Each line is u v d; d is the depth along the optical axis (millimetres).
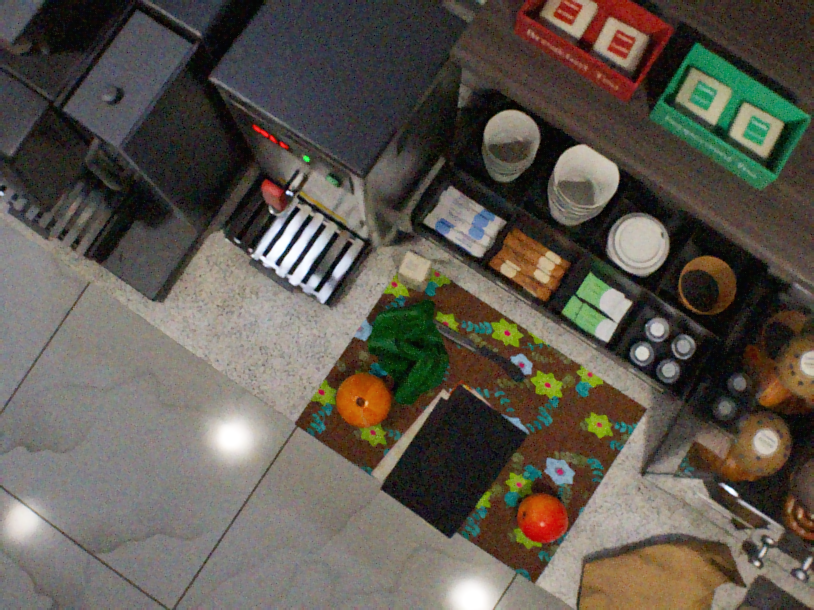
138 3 1253
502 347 1672
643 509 1633
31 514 2520
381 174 1336
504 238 1693
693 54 1060
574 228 1694
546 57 1090
